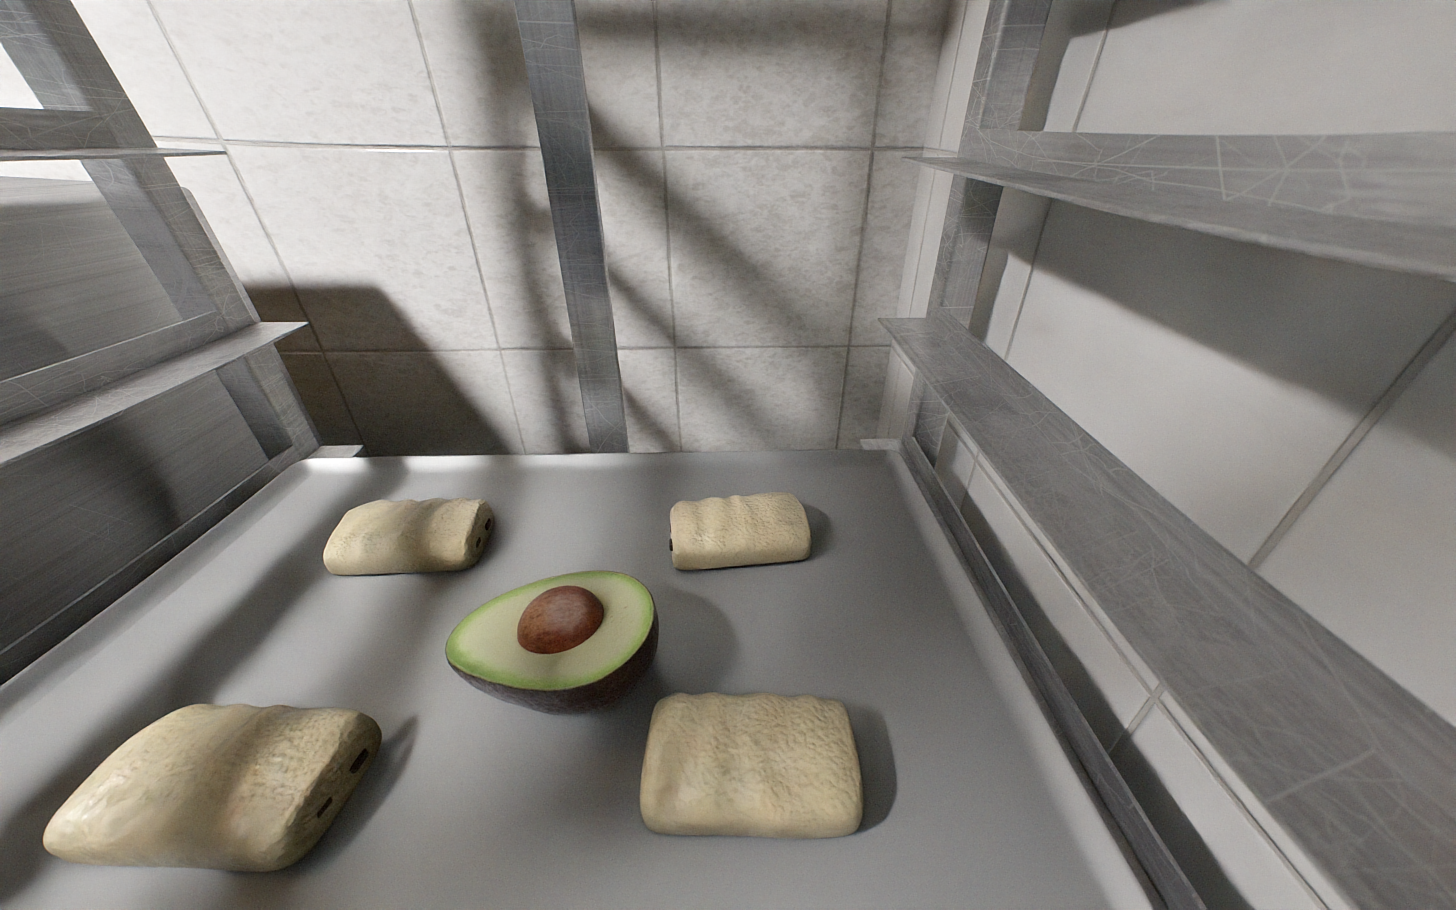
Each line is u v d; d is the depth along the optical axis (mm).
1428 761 120
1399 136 123
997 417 264
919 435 420
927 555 325
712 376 630
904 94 483
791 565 319
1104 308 272
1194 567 170
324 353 602
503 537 339
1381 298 164
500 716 238
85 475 352
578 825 201
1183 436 227
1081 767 223
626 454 408
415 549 304
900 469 397
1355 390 169
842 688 250
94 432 357
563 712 214
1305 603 183
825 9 450
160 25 451
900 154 509
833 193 526
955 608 290
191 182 510
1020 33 285
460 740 229
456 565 308
